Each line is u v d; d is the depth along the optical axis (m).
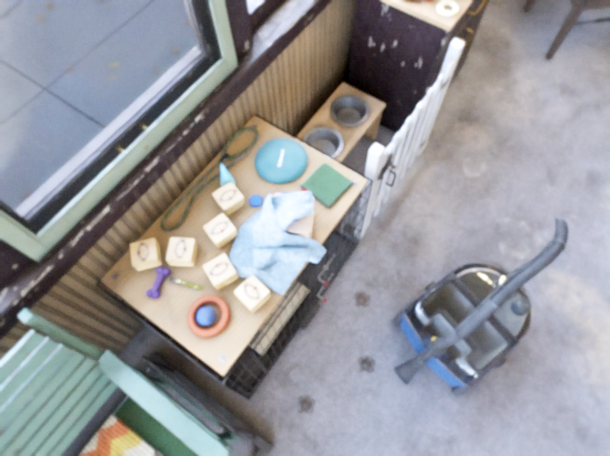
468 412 1.979
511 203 2.428
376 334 2.131
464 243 2.329
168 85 1.513
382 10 2.025
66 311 1.597
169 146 1.503
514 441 1.928
